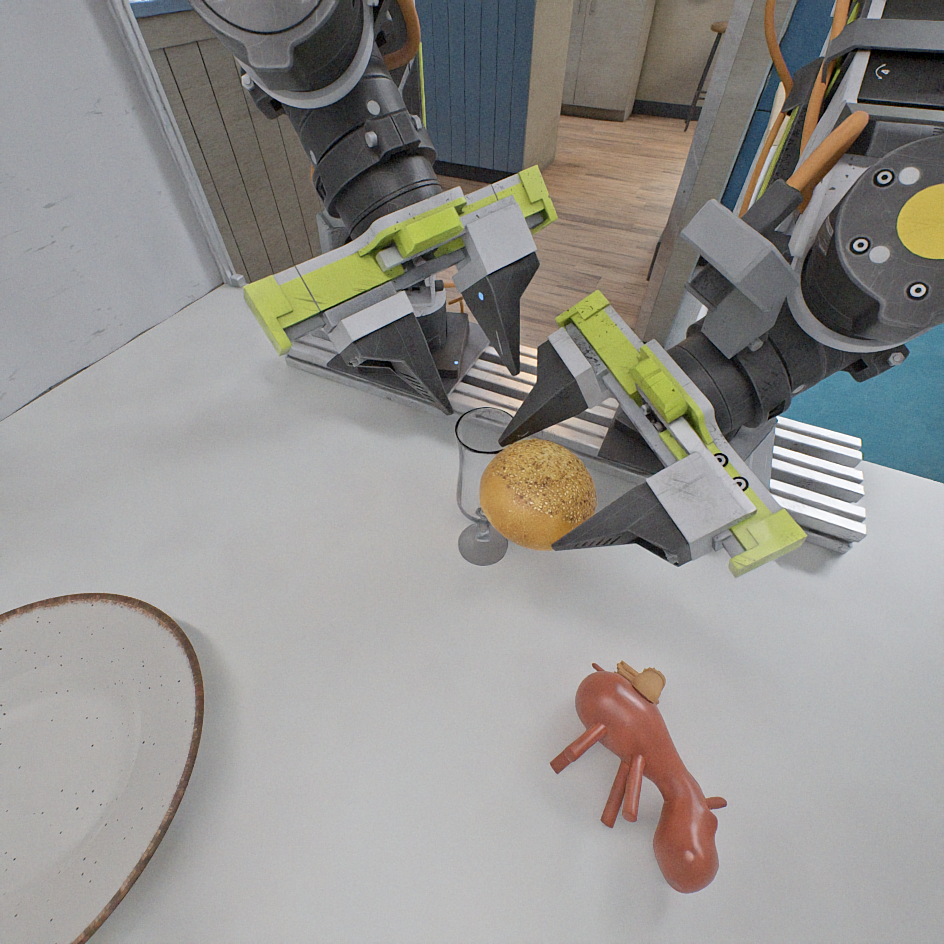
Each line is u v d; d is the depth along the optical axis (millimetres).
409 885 342
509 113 2773
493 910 333
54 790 366
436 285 595
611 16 3597
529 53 2537
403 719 412
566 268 2393
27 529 539
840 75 250
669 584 496
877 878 345
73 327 697
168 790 332
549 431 585
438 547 524
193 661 385
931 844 357
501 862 350
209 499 567
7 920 300
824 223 181
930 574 503
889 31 237
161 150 728
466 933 326
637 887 341
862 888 341
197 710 362
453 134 2987
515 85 2664
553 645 454
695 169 1369
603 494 572
